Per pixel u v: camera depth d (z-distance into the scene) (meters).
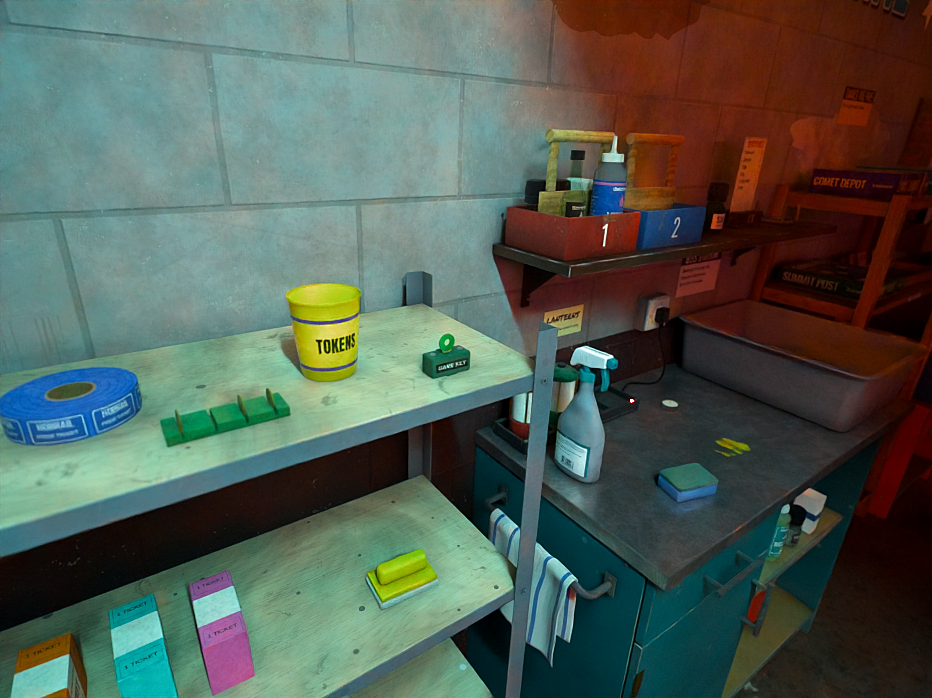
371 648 0.738
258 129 0.754
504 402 1.244
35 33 0.592
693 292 1.563
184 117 0.698
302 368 0.662
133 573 0.861
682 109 1.268
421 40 0.847
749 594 1.176
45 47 0.601
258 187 0.779
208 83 0.701
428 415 0.617
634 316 1.432
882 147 1.999
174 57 0.671
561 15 0.984
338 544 0.921
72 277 0.685
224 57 0.702
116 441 0.519
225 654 0.657
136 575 0.866
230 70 0.711
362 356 0.735
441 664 1.104
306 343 0.635
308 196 0.825
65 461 0.486
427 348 0.770
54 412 0.511
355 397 0.622
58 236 0.663
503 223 1.066
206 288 0.783
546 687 1.183
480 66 0.923
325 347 0.634
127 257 0.713
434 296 1.027
